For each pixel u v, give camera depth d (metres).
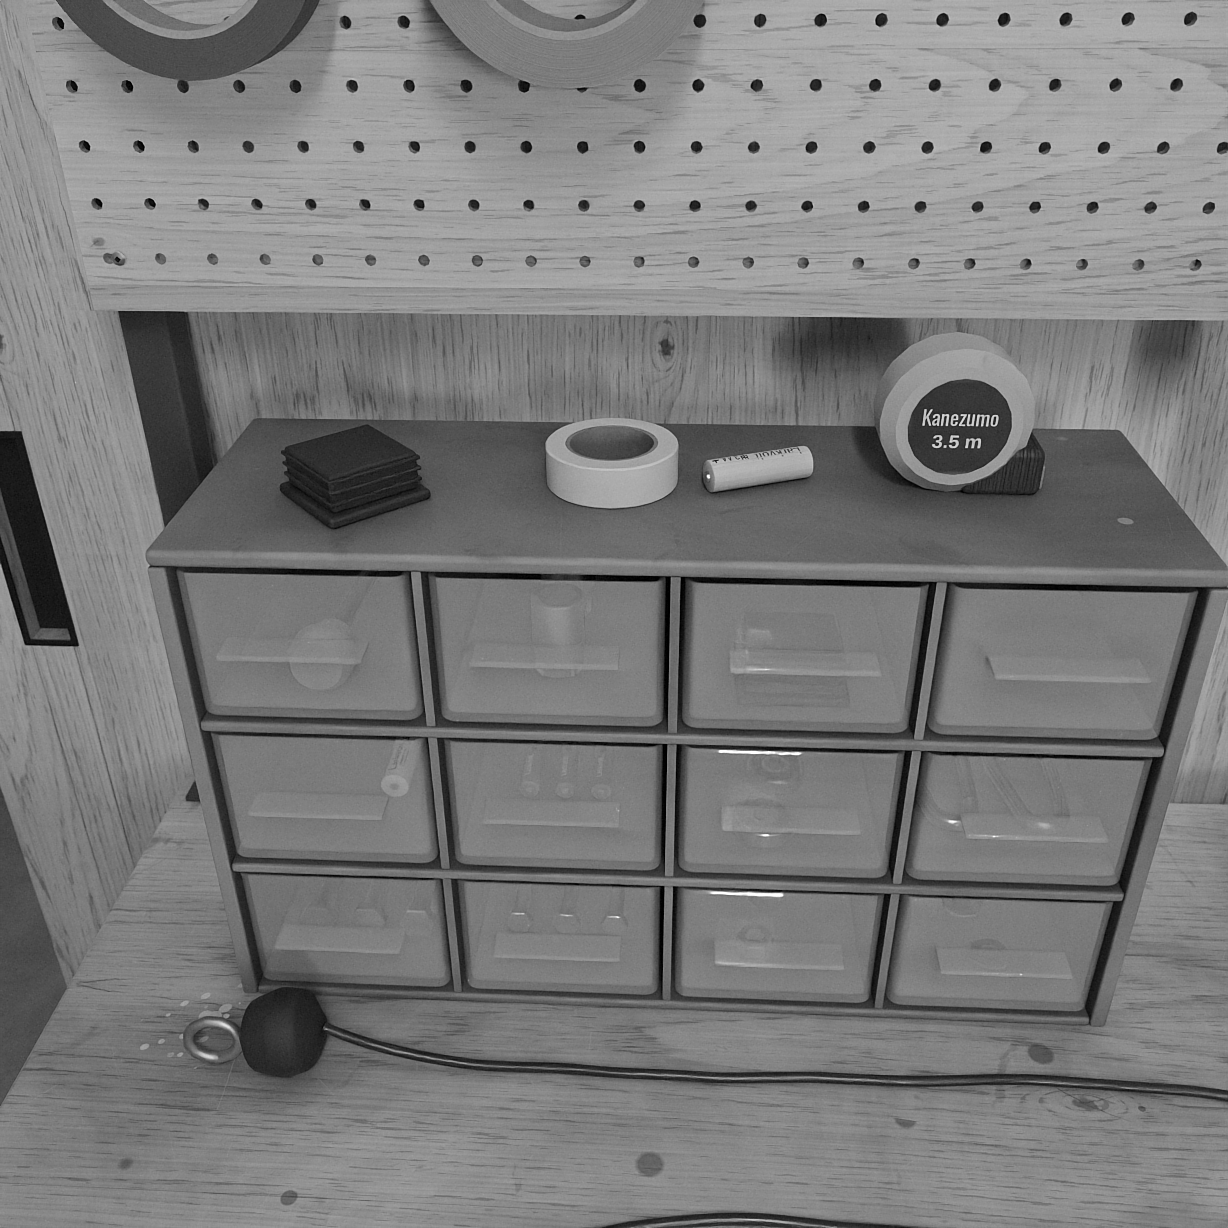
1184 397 0.665
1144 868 0.561
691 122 0.533
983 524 0.520
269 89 0.536
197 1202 0.538
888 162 0.537
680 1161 0.553
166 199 0.563
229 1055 0.597
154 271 0.581
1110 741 0.532
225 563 0.507
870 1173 0.547
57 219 0.571
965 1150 0.557
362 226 0.564
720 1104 0.579
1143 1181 0.543
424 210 0.559
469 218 0.560
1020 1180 0.544
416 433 0.612
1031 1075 0.586
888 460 0.579
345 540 0.513
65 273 0.584
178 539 0.515
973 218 0.547
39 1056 0.606
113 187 0.562
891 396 0.526
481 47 0.464
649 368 0.674
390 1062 0.601
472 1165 0.552
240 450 0.596
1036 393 0.668
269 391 0.693
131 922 0.684
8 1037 1.676
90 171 0.559
